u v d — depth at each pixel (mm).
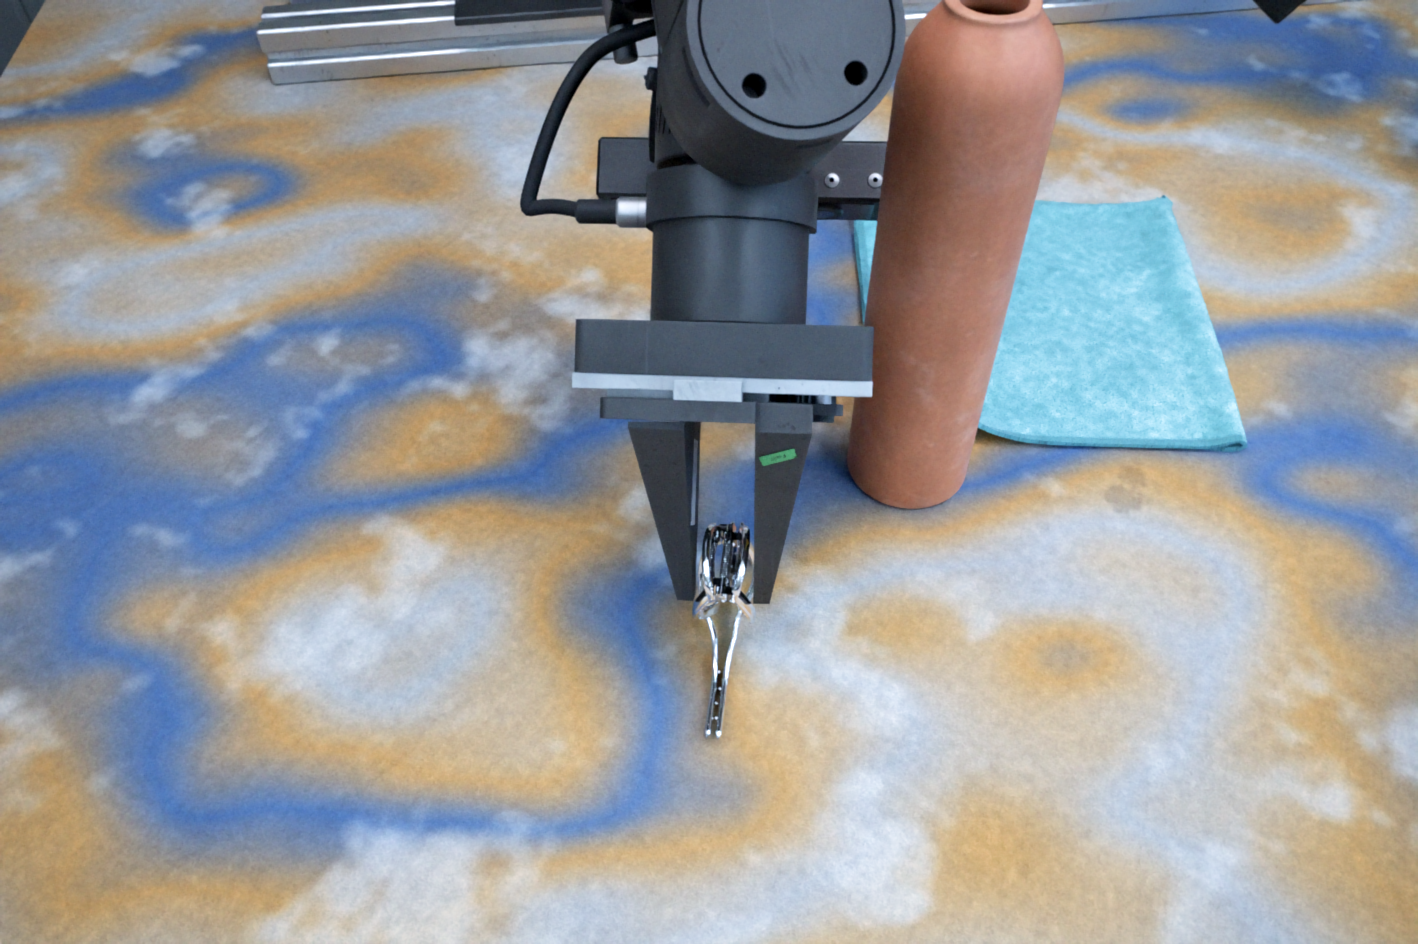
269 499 516
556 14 748
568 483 521
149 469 529
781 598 475
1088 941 377
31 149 722
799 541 496
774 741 429
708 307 363
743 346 359
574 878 394
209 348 588
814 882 392
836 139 305
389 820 409
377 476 525
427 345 588
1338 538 494
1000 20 345
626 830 406
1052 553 490
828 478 521
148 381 571
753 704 440
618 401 358
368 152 715
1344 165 694
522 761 425
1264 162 697
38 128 739
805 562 488
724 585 419
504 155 711
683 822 408
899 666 452
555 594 478
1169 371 555
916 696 442
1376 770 419
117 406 559
